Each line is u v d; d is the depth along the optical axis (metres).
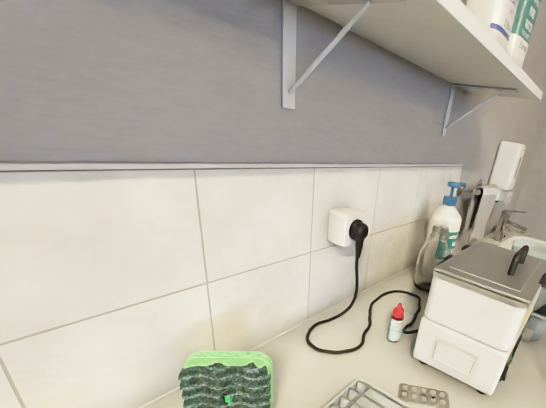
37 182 0.277
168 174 0.358
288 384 0.507
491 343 0.500
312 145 0.529
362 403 0.489
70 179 0.294
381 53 0.585
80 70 0.282
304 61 0.461
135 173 0.333
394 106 0.673
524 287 0.490
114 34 0.291
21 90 0.259
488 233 1.797
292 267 0.577
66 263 0.313
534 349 0.702
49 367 0.332
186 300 0.431
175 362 0.451
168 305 0.413
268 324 0.579
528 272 0.547
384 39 0.524
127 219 0.342
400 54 0.609
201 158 0.392
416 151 0.816
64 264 0.312
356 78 0.556
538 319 0.695
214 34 0.356
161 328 0.416
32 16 0.250
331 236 0.620
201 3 0.336
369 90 0.594
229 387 0.398
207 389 0.391
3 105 0.254
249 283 0.509
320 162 0.557
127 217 0.341
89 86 0.290
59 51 0.268
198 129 0.378
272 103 0.443
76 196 0.301
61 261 0.309
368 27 0.474
